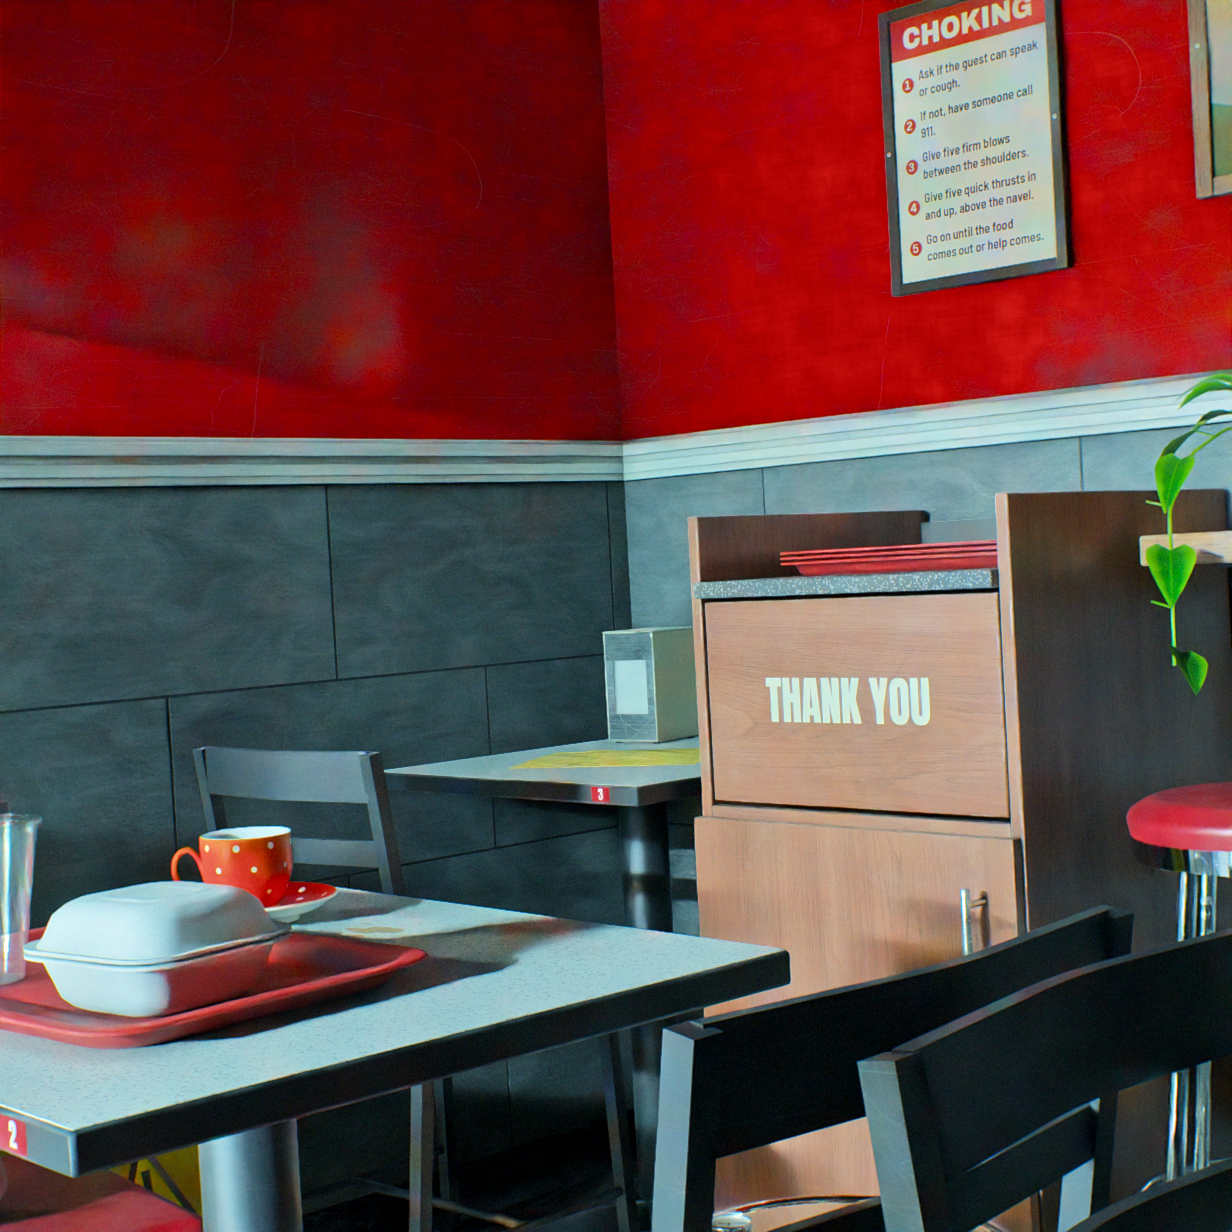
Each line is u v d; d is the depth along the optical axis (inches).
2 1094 47.35
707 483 134.72
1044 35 113.82
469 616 130.10
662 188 136.13
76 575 110.29
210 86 117.01
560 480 135.42
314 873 121.09
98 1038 50.98
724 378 133.09
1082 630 97.34
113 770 111.65
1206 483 108.59
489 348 131.76
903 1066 33.45
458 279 130.01
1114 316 112.01
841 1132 101.35
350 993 56.40
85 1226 71.15
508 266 133.08
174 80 115.31
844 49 124.43
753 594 103.78
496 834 131.35
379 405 125.27
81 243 110.90
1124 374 111.77
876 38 122.63
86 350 110.99
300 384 121.08
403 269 126.83
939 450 121.08
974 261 118.06
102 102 112.00
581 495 137.38
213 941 54.61
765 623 104.20
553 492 135.54
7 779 107.17
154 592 113.72
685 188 134.62
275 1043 51.10
